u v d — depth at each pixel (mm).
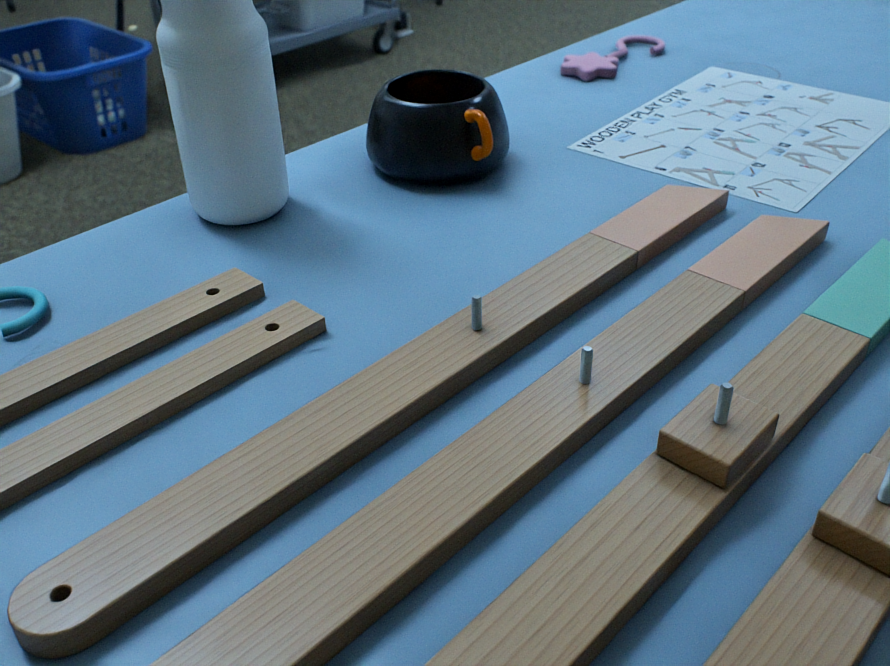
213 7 556
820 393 444
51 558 384
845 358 467
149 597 359
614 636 343
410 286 566
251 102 591
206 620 355
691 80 880
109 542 371
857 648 321
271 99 608
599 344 483
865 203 650
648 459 406
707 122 787
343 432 426
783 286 557
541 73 909
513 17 3814
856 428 444
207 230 636
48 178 2514
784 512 397
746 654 320
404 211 654
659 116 801
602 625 332
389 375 463
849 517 354
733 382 452
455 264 588
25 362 506
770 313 531
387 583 350
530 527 393
